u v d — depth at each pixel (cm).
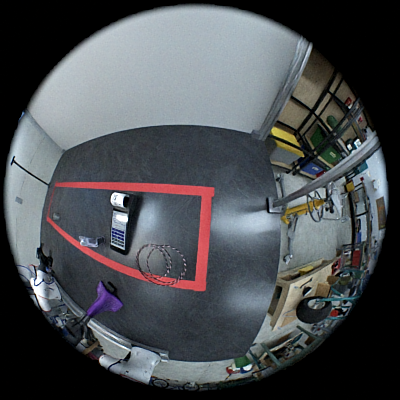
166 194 38.3
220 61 17.8
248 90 27.5
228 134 48.7
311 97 39.1
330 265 42.2
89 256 28.9
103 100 28.0
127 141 47.7
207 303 26.2
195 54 15.8
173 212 36.3
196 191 38.7
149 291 27.1
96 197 37.6
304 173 115.9
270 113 33.5
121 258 30.4
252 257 31.4
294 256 90.7
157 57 15.7
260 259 31.0
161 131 49.1
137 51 10.6
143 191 38.6
